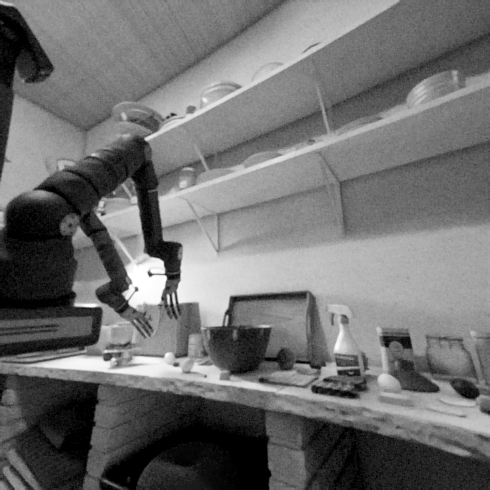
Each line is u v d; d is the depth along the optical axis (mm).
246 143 1733
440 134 1034
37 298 546
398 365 858
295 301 1344
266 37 1811
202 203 1574
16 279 527
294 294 1352
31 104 2550
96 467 1114
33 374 1433
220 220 1724
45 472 1299
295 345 1252
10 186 2316
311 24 1641
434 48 1206
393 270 1166
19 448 1426
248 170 1241
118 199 1786
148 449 1203
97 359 1505
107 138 1765
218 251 1684
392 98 1312
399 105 1289
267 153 1269
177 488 932
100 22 1901
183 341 1446
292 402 740
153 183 908
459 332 1028
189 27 1913
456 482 977
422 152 1139
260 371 1029
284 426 768
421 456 1026
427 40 1171
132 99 2494
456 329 1034
